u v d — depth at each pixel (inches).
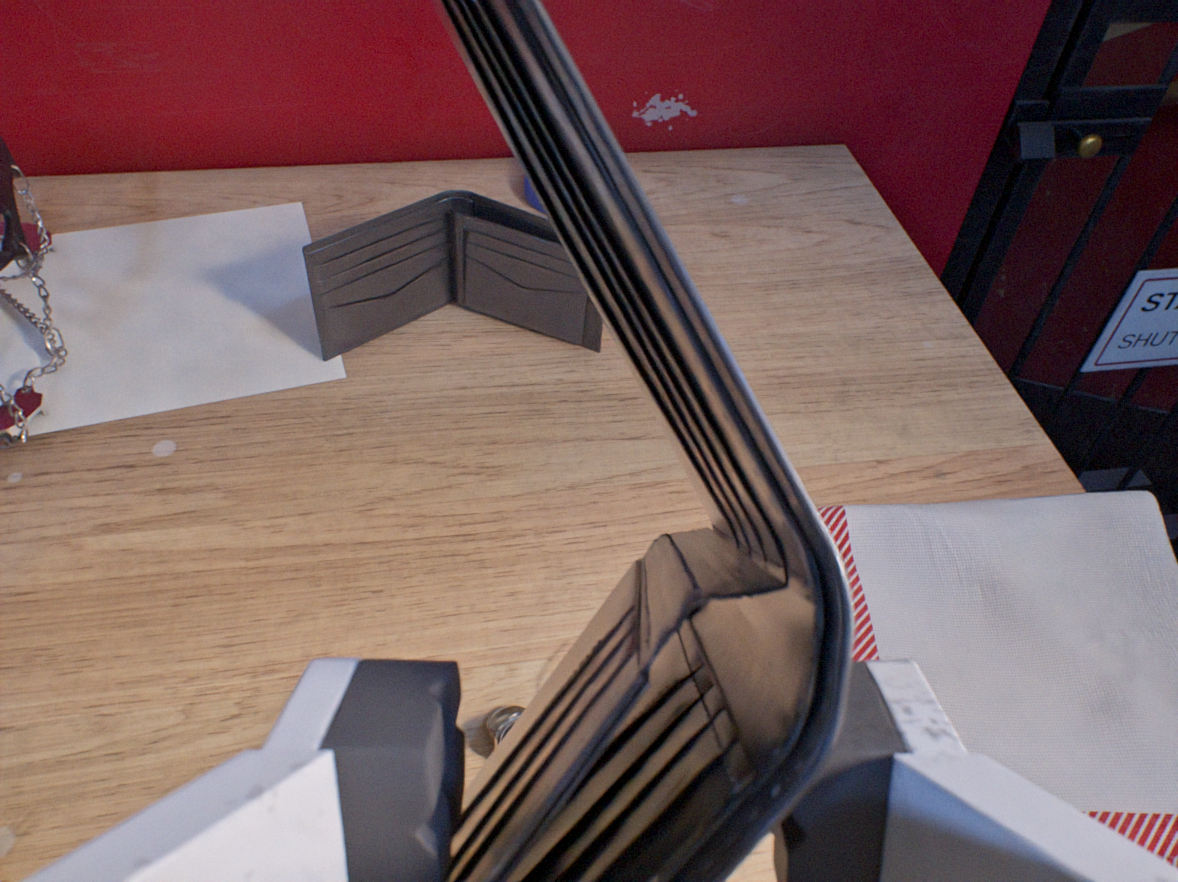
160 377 23.52
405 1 27.59
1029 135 33.91
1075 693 18.53
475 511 21.20
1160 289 42.57
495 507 21.31
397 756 3.19
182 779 16.69
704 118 32.03
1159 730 17.79
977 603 19.77
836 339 26.07
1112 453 85.10
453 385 23.96
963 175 35.64
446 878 3.53
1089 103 34.51
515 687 18.28
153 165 29.87
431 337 25.17
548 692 5.08
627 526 21.15
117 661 18.18
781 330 26.20
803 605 3.22
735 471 3.44
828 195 31.16
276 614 19.09
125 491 21.03
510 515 21.18
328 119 29.77
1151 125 78.20
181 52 27.54
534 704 5.36
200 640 18.59
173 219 28.13
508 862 3.19
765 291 27.39
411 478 21.76
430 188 30.10
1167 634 19.59
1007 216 38.09
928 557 20.29
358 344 24.68
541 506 21.41
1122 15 32.58
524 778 3.75
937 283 28.13
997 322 101.60
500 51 3.86
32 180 29.15
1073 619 19.55
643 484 22.03
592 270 4.83
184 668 18.16
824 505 21.91
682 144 32.60
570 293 23.97
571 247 5.20
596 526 21.10
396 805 3.25
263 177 30.00
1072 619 19.52
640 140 32.21
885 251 29.12
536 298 24.53
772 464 2.90
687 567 4.06
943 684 18.54
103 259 26.63
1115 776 17.45
